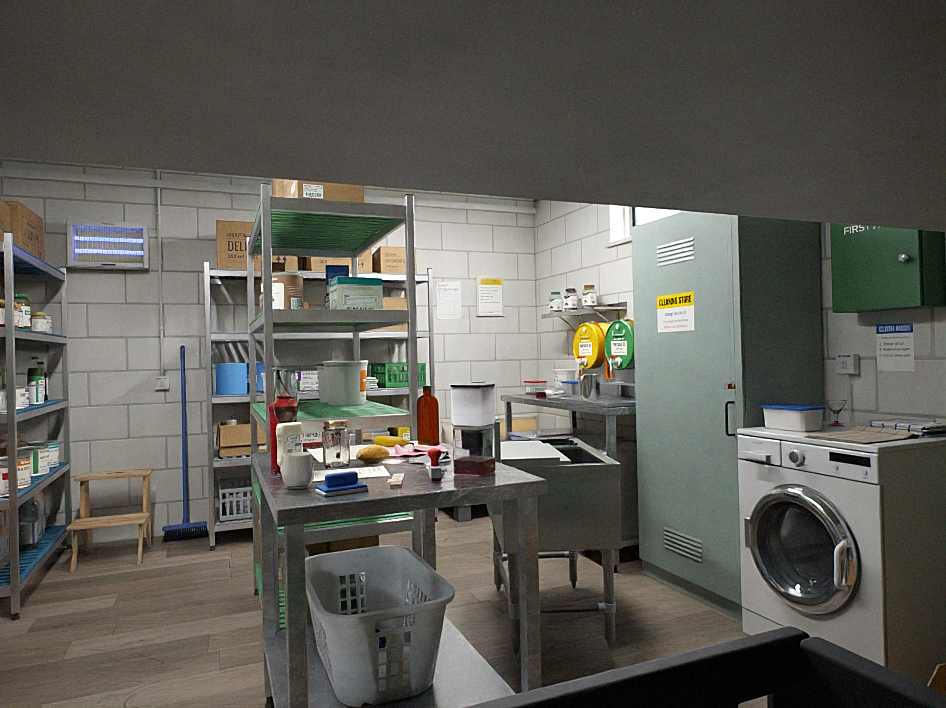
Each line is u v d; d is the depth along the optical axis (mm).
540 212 5304
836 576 2105
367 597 2193
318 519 1391
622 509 3532
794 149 203
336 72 141
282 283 2641
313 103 157
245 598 3139
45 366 4059
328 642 1715
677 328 3047
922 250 2338
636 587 3163
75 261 4027
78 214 4140
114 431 4200
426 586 1983
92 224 4063
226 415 4463
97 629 2816
